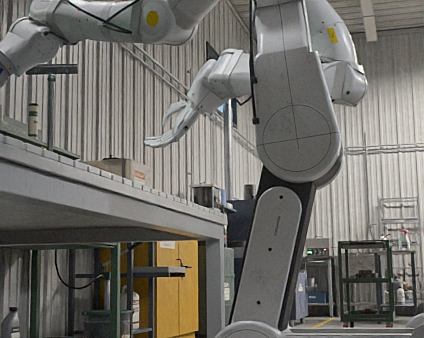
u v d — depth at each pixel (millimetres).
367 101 11675
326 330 1440
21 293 4458
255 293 1351
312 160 1331
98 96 5722
